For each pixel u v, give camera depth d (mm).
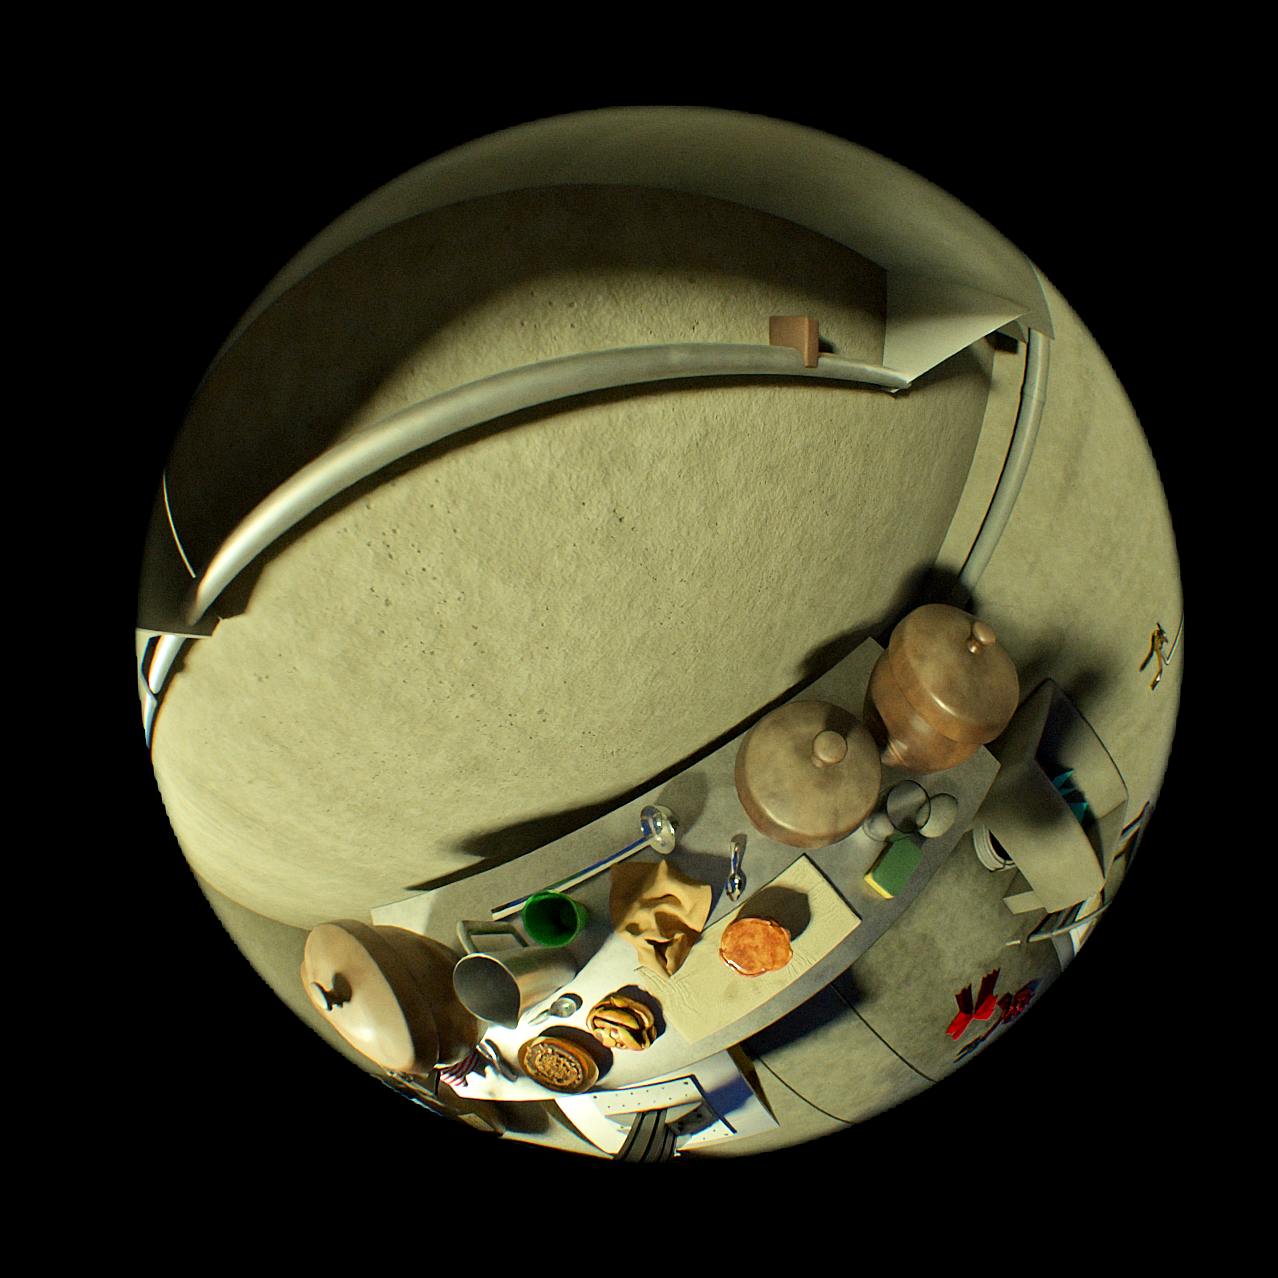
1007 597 719
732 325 191
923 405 370
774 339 206
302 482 94
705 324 183
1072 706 501
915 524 626
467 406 127
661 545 303
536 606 273
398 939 230
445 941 351
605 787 573
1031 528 558
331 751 222
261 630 132
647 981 327
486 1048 204
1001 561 701
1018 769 496
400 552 182
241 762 145
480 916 394
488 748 347
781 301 186
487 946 357
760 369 193
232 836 140
